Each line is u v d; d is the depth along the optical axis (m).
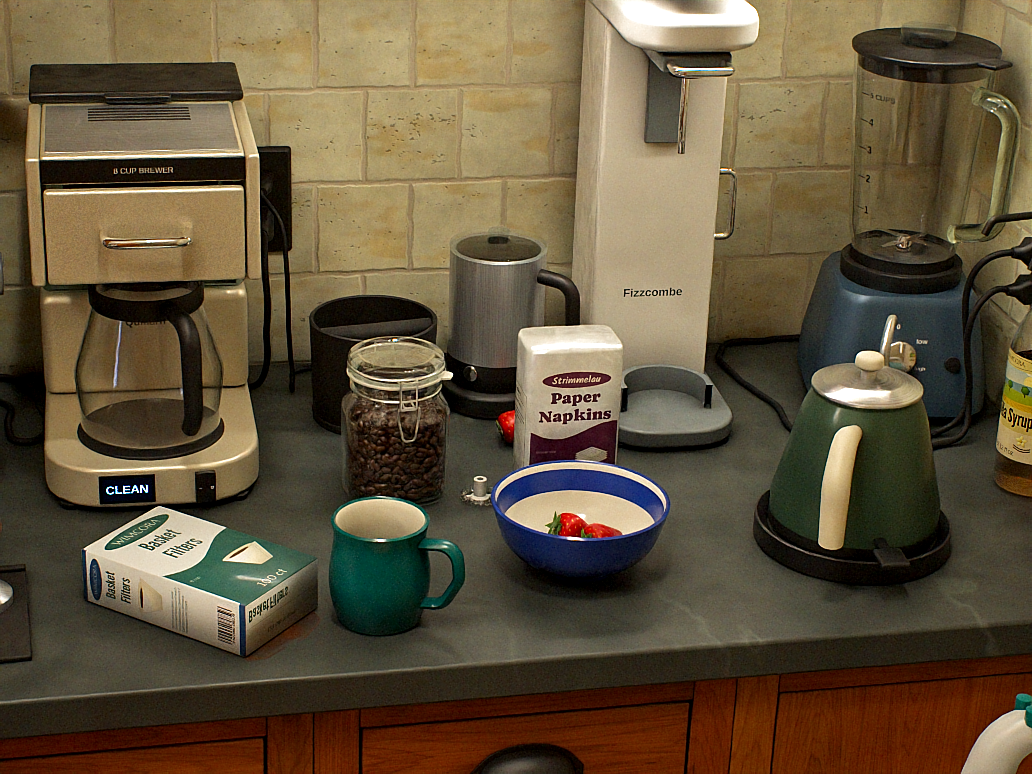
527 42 2.152
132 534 1.760
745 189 2.269
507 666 1.687
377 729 1.715
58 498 1.925
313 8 2.092
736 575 1.834
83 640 1.693
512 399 2.115
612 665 1.708
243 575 1.701
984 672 1.821
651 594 1.796
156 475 1.890
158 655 1.675
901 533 1.825
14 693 1.616
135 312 1.859
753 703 1.783
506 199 2.216
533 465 1.870
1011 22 2.119
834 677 1.790
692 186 2.097
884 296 2.107
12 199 2.105
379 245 2.206
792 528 1.850
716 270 2.300
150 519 1.786
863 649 1.754
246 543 1.752
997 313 2.184
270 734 1.695
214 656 1.677
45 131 1.823
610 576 1.824
